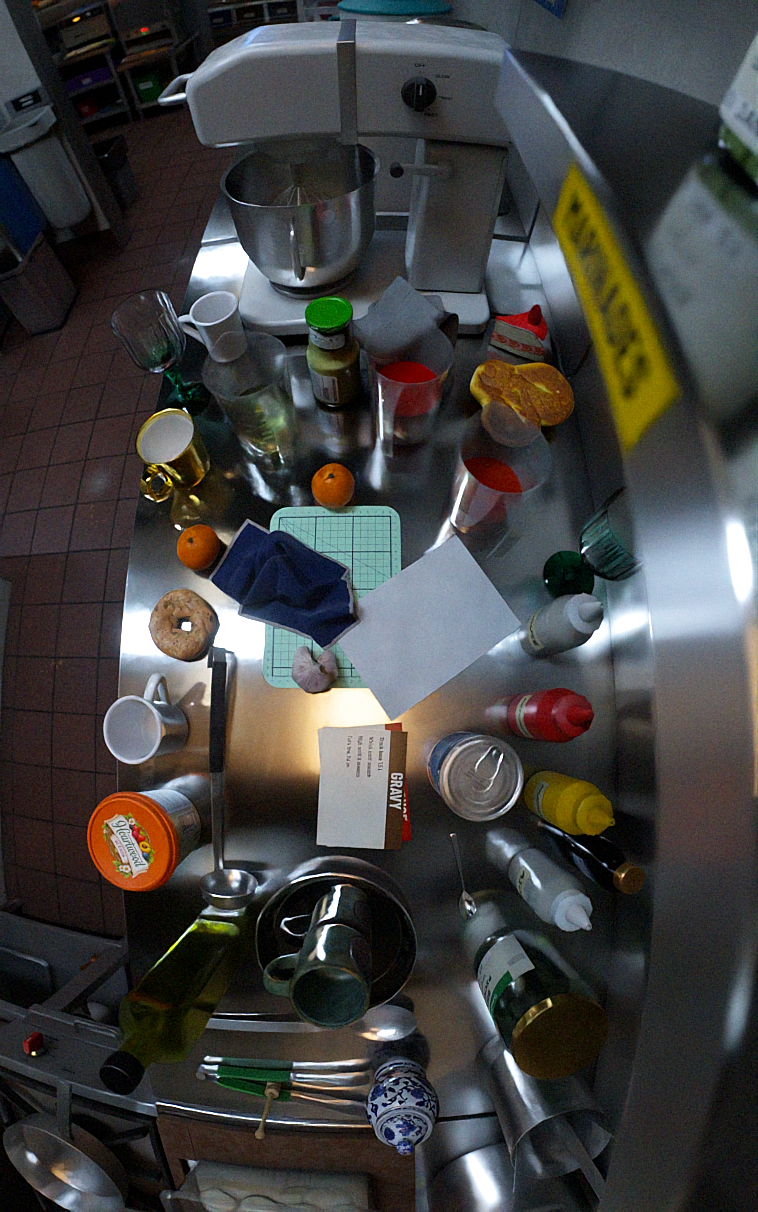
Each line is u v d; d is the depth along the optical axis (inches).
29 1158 15.04
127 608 23.49
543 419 23.93
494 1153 16.57
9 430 65.82
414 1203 15.92
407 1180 16.43
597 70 4.60
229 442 25.39
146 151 85.16
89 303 71.59
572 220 4.31
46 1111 18.45
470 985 19.84
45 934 44.14
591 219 3.88
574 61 4.66
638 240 3.33
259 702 22.63
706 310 3.16
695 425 3.01
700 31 7.13
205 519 24.46
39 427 65.74
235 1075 17.83
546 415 23.81
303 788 21.85
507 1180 14.33
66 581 60.38
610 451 22.26
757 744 2.48
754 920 2.23
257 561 23.06
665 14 8.02
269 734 22.34
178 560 24.01
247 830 21.40
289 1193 14.99
